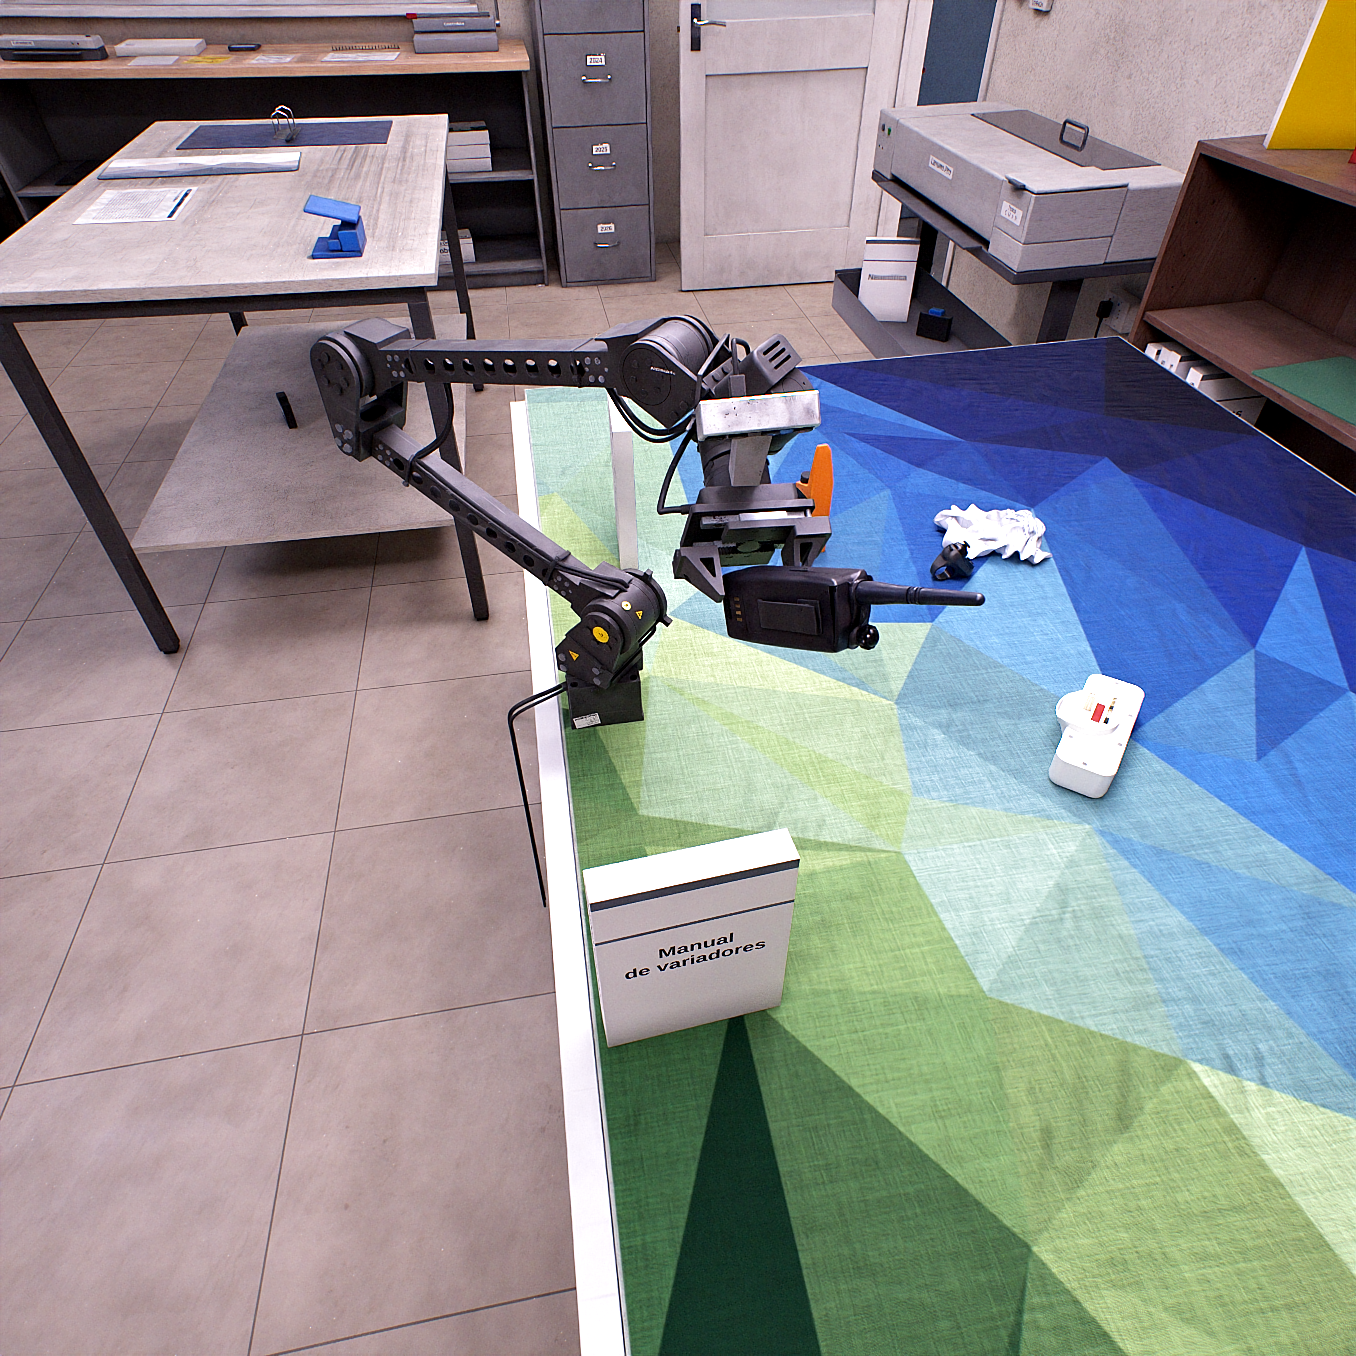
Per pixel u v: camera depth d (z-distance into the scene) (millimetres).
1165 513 1414
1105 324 2616
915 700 1102
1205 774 1005
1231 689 1109
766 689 1121
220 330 3998
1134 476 1502
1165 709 1084
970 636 1194
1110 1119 730
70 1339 1239
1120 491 1467
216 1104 1460
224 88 4176
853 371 1847
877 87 3868
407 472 1007
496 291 4360
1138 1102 740
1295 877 902
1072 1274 652
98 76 3608
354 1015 1566
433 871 1791
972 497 1463
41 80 4070
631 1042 781
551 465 1567
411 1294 1261
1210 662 1147
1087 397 1731
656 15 4254
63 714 2153
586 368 794
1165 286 1990
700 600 1264
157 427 3289
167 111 4201
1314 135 1712
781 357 711
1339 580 1273
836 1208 684
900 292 2775
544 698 1093
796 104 3880
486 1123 1427
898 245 2688
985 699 1101
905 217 5172
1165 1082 752
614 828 958
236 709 2157
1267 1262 659
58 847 1855
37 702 2186
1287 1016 795
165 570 2602
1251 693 1103
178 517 2247
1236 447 1568
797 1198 689
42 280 1746
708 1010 777
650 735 1063
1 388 3541
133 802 1942
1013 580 1288
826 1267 656
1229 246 1955
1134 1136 721
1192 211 1891
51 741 2086
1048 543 1357
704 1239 669
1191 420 1648
